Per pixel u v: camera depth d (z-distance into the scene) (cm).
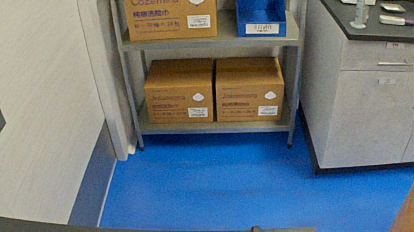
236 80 179.5
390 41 118.0
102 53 156.7
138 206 167.0
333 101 142.7
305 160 186.4
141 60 208.6
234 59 197.6
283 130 186.8
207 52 204.6
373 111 143.7
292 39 154.4
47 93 113.9
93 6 143.1
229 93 179.6
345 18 129.0
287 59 205.8
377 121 147.0
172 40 158.5
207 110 186.5
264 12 180.5
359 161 162.6
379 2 146.2
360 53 126.8
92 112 157.8
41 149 108.4
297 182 174.3
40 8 106.2
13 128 91.5
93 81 159.6
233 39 156.1
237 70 187.2
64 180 124.7
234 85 176.6
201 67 191.6
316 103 171.5
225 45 157.2
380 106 141.9
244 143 200.1
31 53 102.1
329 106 148.3
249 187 173.9
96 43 149.0
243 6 182.7
